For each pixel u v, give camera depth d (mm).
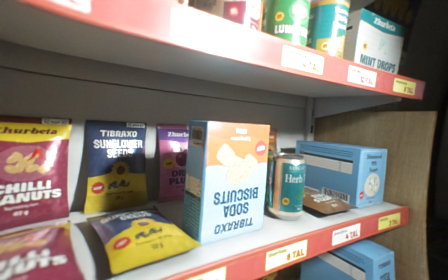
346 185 576
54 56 422
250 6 329
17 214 388
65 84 433
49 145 409
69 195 451
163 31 243
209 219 355
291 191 451
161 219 370
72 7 203
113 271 266
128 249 295
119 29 222
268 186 481
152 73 512
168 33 246
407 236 614
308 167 656
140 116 506
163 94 528
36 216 400
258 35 310
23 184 386
